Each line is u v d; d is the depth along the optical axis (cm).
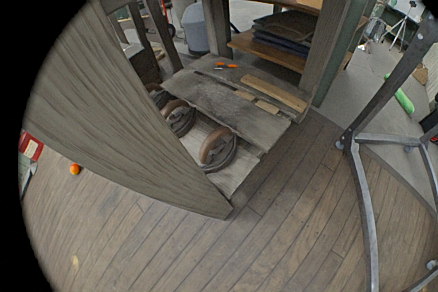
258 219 62.9
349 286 50.7
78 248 49.3
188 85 62.2
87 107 5.3
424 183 69.7
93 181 65.7
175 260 54.8
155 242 57.0
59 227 51.2
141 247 55.5
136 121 9.0
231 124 53.7
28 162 62.7
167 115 43.1
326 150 75.9
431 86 107.4
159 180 15.1
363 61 120.4
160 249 56.1
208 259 56.0
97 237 54.1
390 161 75.0
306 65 51.0
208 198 31.5
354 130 59.5
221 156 44.3
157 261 53.8
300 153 74.8
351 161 63.6
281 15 58.9
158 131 11.5
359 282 51.0
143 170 12.2
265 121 54.5
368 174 71.4
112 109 6.9
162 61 108.6
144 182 13.1
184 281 51.5
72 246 48.8
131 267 51.1
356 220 62.5
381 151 77.3
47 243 43.8
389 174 71.7
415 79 127.9
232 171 47.2
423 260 50.6
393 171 72.4
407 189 68.1
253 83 59.8
